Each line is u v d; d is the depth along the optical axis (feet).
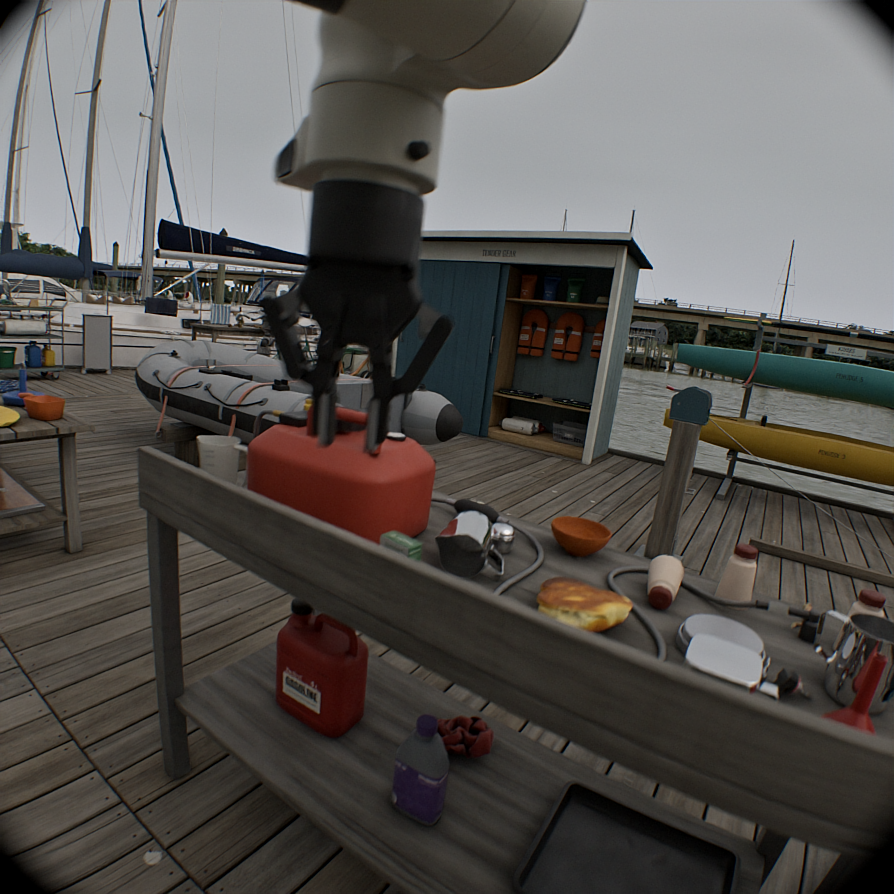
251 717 3.956
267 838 3.790
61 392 19.319
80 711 4.709
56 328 25.262
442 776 3.121
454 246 19.215
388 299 1.127
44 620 5.990
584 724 1.926
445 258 19.488
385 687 4.521
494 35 0.788
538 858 3.004
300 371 1.166
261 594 7.356
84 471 11.245
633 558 3.509
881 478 12.798
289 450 3.188
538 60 0.860
